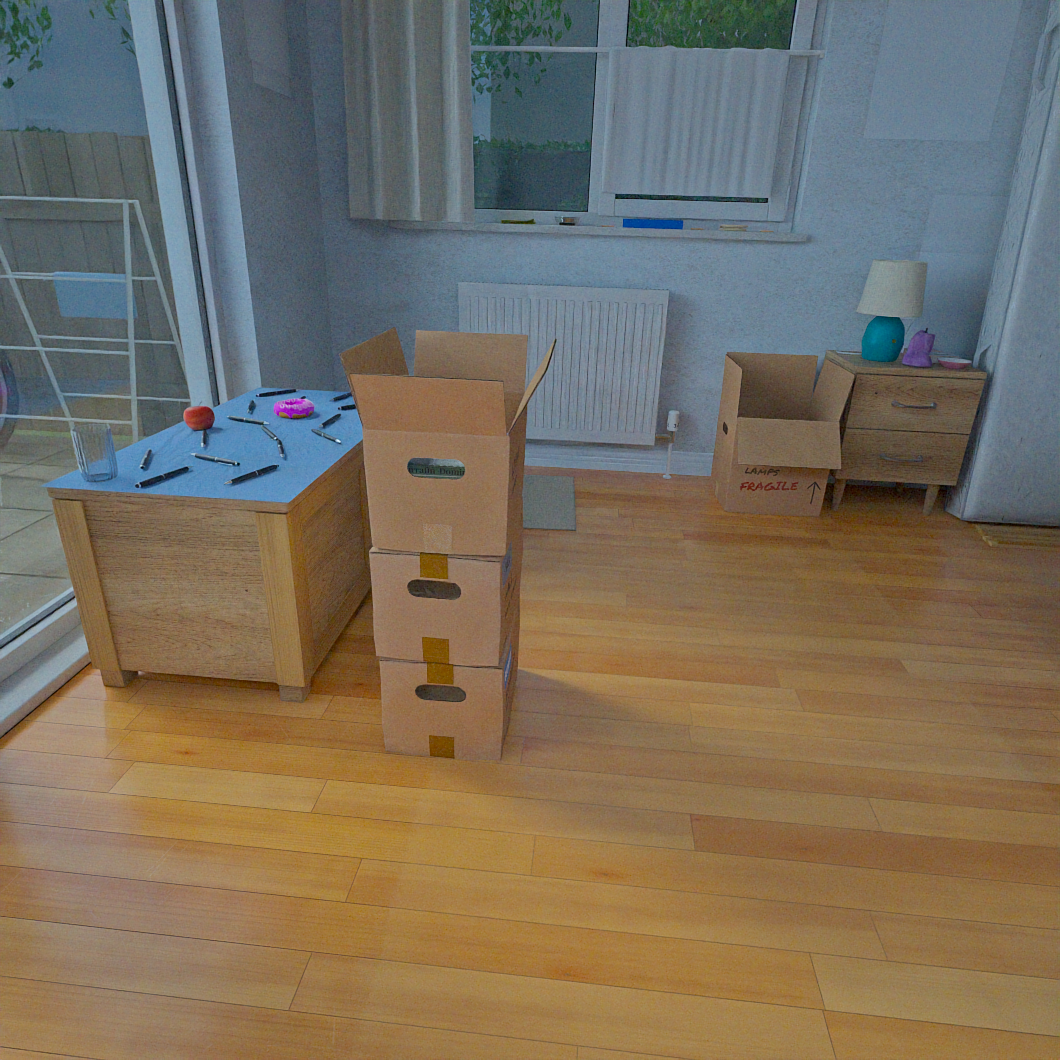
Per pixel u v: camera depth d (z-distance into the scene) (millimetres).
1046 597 2066
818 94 2476
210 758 1346
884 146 2501
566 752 1392
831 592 2053
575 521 2478
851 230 2612
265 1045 882
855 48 2401
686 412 2925
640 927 1046
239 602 1419
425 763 1351
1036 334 2364
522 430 1345
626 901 1086
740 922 1059
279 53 2332
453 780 1312
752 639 1802
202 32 1981
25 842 1154
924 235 2595
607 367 2793
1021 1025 932
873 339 2504
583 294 2697
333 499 1586
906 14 2352
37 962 970
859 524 2548
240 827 1196
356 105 2535
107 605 1453
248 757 1352
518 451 1276
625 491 2796
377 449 1134
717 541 2369
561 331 2753
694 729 1468
